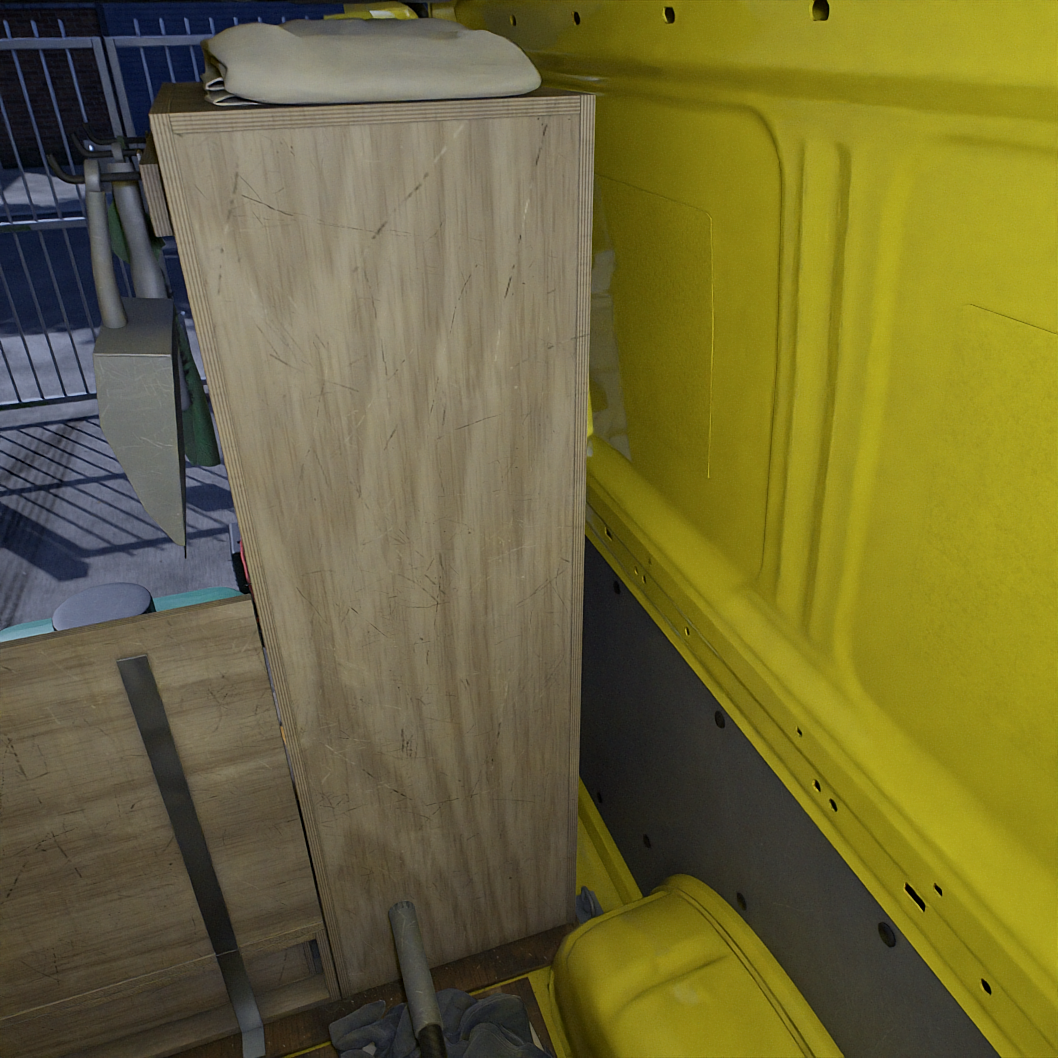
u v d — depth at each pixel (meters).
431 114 0.722
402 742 1.063
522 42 1.044
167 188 0.685
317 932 1.181
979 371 0.545
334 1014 1.252
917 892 0.705
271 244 0.732
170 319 0.865
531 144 0.763
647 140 0.879
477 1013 1.102
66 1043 1.167
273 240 0.731
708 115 0.757
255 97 0.680
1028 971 0.598
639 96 0.862
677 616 1.053
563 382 0.891
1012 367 0.519
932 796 0.691
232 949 1.137
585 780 1.567
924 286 0.571
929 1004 0.733
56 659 0.853
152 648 0.883
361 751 1.048
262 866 1.086
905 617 0.686
